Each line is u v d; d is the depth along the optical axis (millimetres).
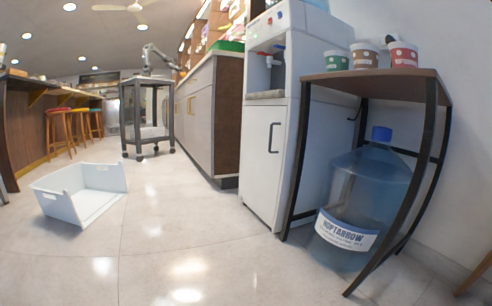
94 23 1883
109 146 2284
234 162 1048
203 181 1195
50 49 2181
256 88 735
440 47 253
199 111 1131
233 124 973
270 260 530
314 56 477
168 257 519
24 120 1000
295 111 513
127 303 308
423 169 216
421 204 434
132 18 2109
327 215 457
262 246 602
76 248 459
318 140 583
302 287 407
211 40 1510
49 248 406
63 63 3375
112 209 766
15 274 207
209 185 1135
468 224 250
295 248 585
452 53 222
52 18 1127
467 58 178
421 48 322
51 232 494
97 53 3455
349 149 669
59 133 1802
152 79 1454
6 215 459
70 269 357
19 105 881
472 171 260
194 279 438
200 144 1174
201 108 1080
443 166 361
